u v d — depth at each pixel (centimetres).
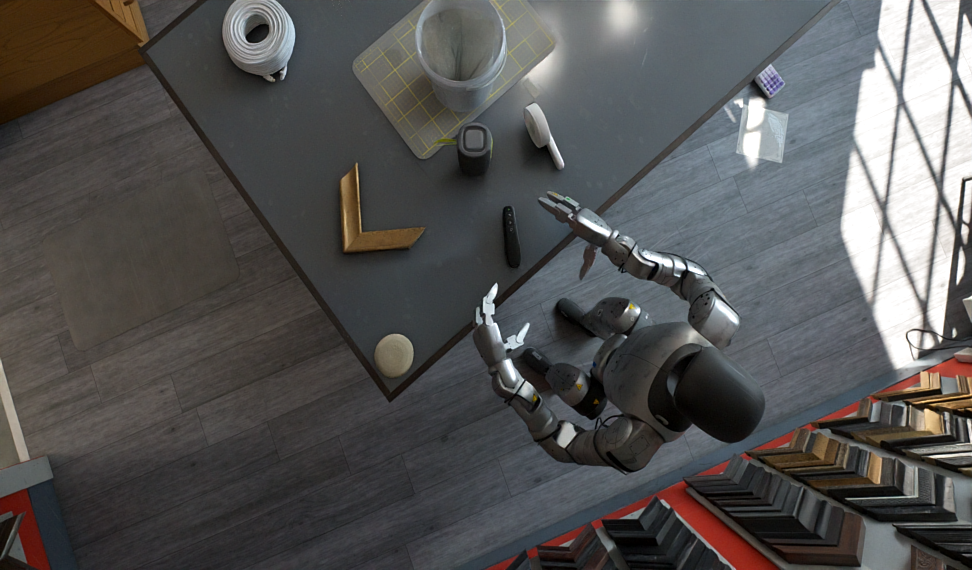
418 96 122.6
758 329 205.0
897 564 109.5
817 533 126.4
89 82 208.9
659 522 163.8
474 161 108.3
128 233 206.7
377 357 117.4
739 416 72.7
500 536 200.1
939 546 106.9
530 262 120.4
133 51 203.0
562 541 184.8
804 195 208.4
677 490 185.4
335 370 204.2
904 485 130.4
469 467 201.8
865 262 206.6
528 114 116.1
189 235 206.6
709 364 74.8
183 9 213.7
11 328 205.5
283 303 205.9
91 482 201.6
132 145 210.1
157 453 202.3
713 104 122.7
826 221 207.7
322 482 201.5
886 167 209.0
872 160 209.2
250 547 200.0
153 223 206.9
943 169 209.0
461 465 201.8
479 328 108.1
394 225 121.0
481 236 120.8
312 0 124.5
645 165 121.8
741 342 204.7
